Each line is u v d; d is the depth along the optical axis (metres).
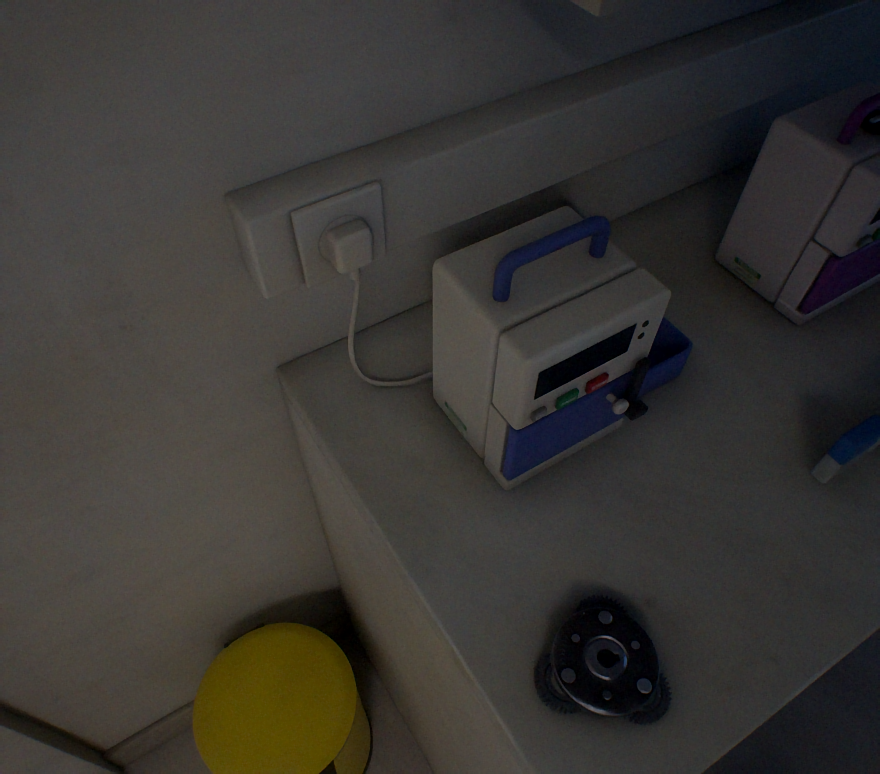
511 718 0.550
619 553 0.636
